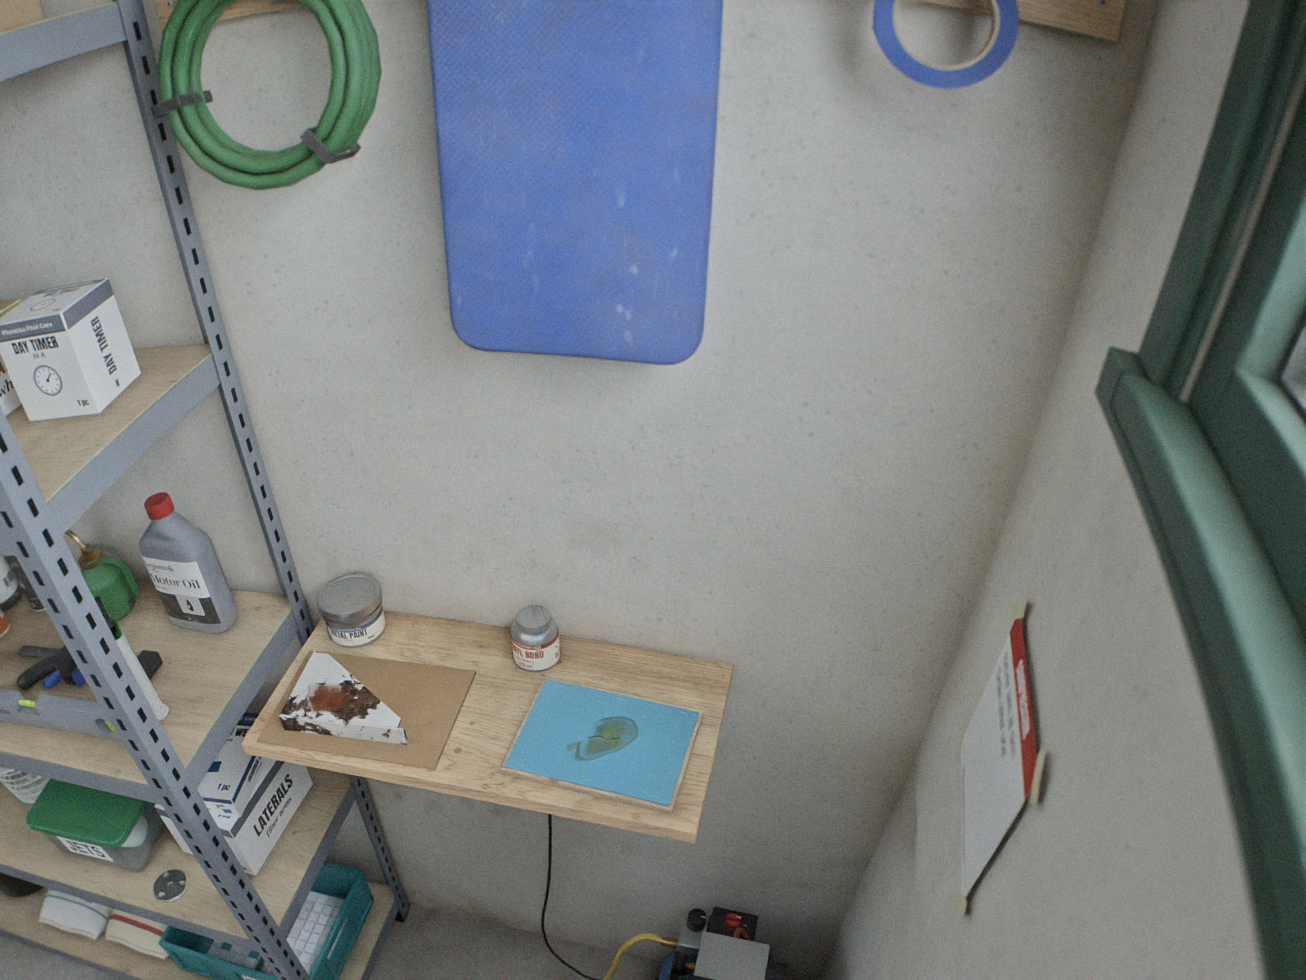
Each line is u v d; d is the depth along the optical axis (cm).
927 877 101.6
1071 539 65.8
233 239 83.7
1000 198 61.7
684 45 52.8
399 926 203.8
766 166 66.2
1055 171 57.9
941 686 111.4
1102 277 59.7
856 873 150.3
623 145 60.5
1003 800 73.8
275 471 111.7
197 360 91.3
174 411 89.1
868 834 140.8
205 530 124.1
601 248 68.2
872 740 123.5
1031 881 64.7
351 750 111.7
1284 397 36.8
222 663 120.8
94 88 69.2
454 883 193.0
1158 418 43.7
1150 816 45.5
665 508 101.9
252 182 68.2
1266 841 28.2
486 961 197.8
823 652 113.1
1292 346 36.0
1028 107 54.3
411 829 179.3
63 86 69.1
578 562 112.4
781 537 100.5
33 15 54.3
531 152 62.6
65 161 77.0
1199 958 37.0
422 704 115.9
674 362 75.1
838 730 123.9
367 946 189.6
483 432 99.4
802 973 183.9
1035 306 68.7
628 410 92.2
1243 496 38.0
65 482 76.5
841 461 89.8
